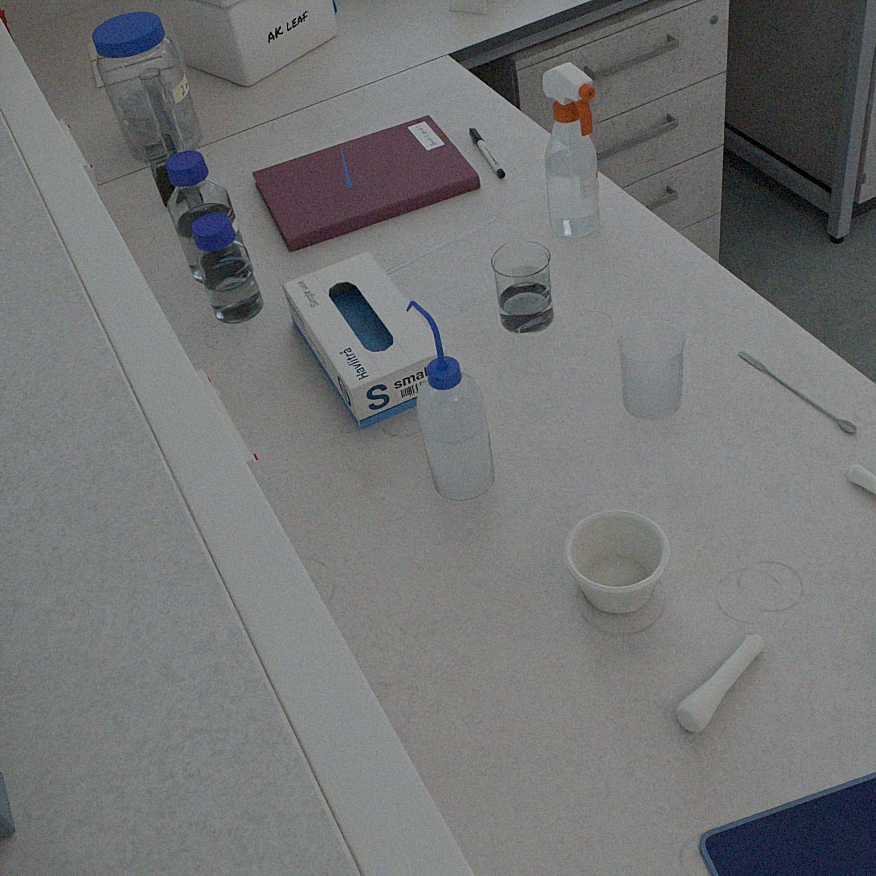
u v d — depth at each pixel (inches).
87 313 44.25
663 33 87.76
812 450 47.54
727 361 52.19
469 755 39.67
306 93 77.36
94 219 49.66
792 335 52.83
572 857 36.52
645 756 38.68
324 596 45.70
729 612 42.37
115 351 42.58
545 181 65.23
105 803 28.66
